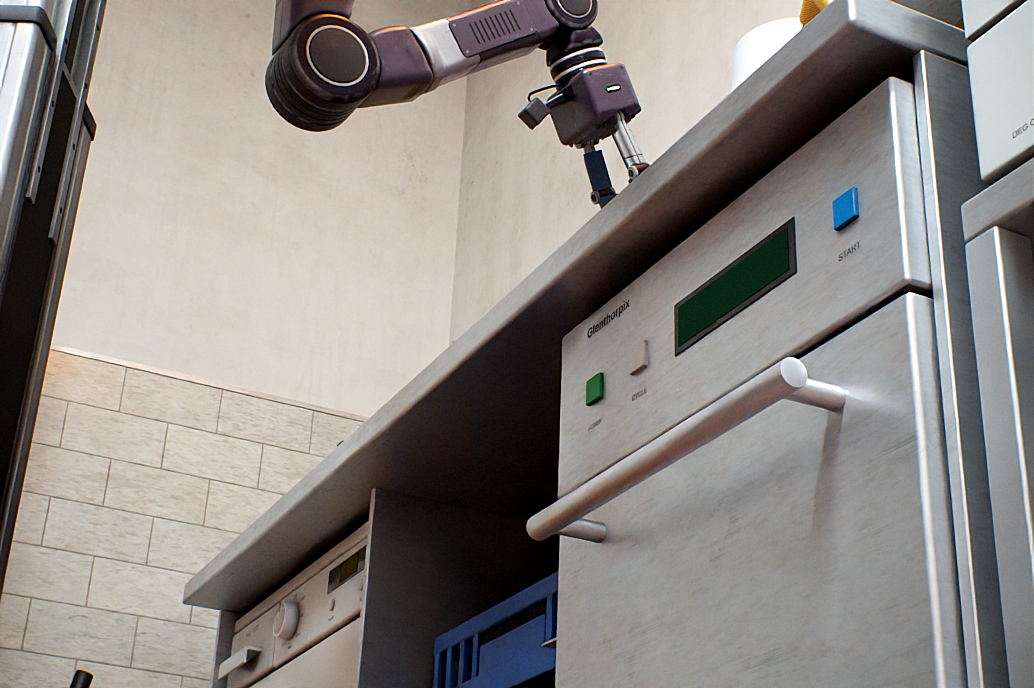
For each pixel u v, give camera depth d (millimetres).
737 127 1185
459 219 3639
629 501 1277
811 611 1019
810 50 1107
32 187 1159
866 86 1131
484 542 1939
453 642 1747
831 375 1063
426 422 1717
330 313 3394
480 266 3443
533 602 1591
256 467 3169
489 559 1933
